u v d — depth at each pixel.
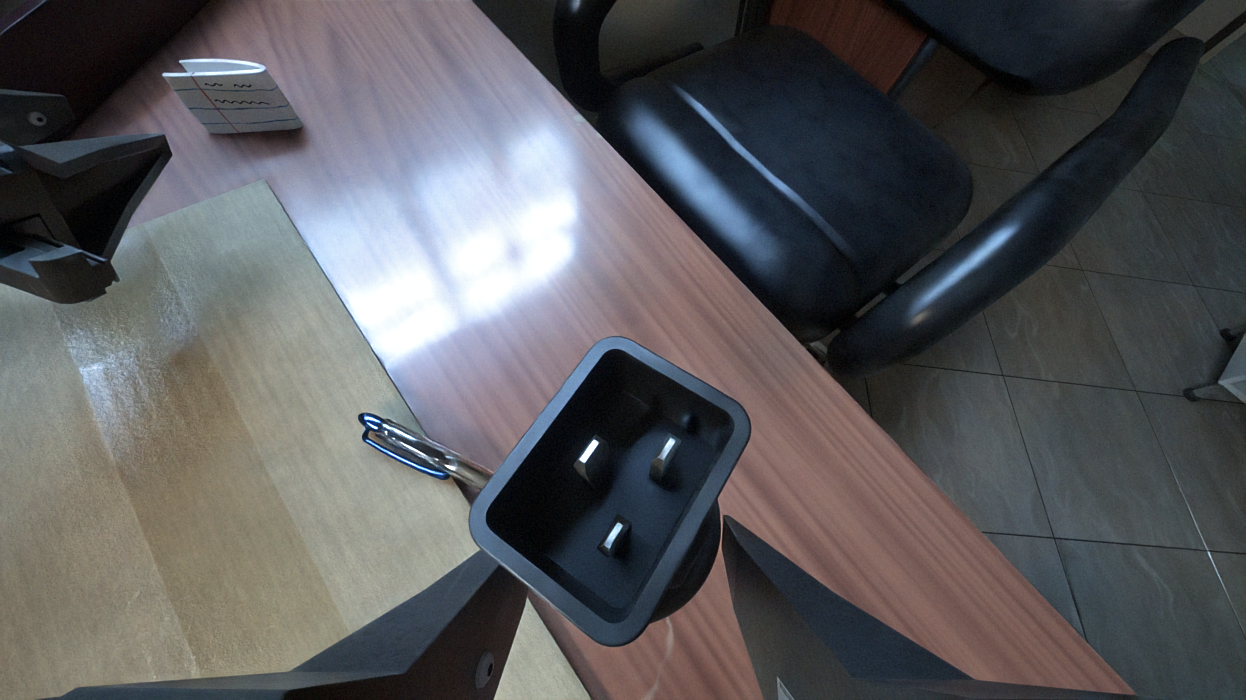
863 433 0.246
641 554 0.066
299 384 0.214
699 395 0.059
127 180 0.196
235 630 0.173
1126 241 1.468
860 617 0.073
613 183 0.298
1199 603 0.996
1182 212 1.570
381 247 0.255
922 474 0.241
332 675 0.057
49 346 0.206
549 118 0.315
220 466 0.195
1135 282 1.394
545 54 0.850
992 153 1.569
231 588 0.178
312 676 0.055
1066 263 1.389
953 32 0.638
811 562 0.215
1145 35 0.521
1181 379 1.256
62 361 0.204
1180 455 1.151
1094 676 0.210
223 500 0.190
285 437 0.203
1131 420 1.177
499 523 0.058
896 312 0.450
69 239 0.157
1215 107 1.896
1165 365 1.270
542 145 0.304
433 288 0.249
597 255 0.272
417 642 0.067
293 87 0.297
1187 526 1.071
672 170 0.615
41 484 0.184
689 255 0.281
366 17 0.334
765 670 0.088
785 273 0.561
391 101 0.303
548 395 0.232
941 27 0.647
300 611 0.178
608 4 0.601
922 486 0.238
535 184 0.289
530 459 0.058
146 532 0.182
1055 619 0.218
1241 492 1.129
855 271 0.585
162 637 0.169
